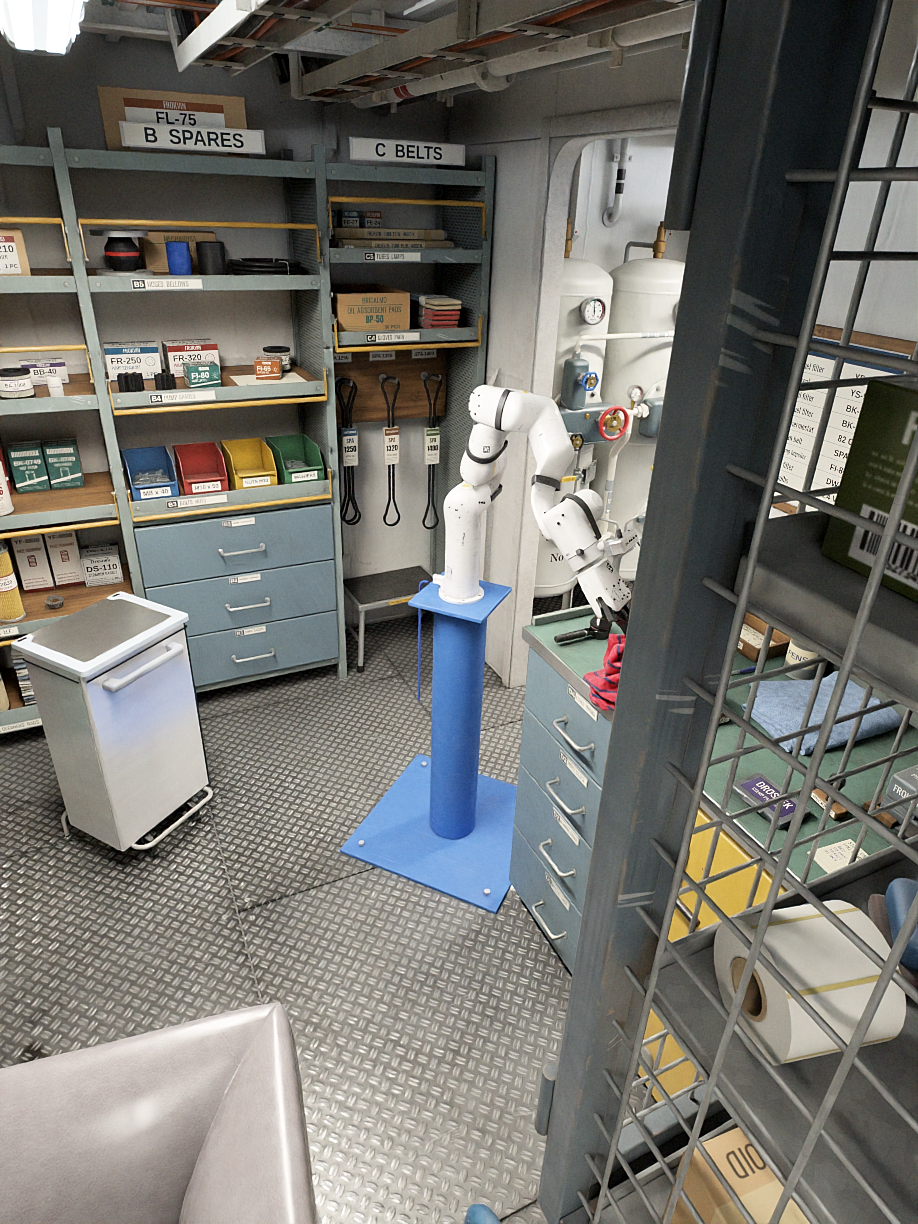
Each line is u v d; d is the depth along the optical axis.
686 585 0.321
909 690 0.251
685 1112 0.614
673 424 0.303
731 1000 0.406
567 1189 0.551
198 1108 1.088
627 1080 0.454
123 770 2.177
